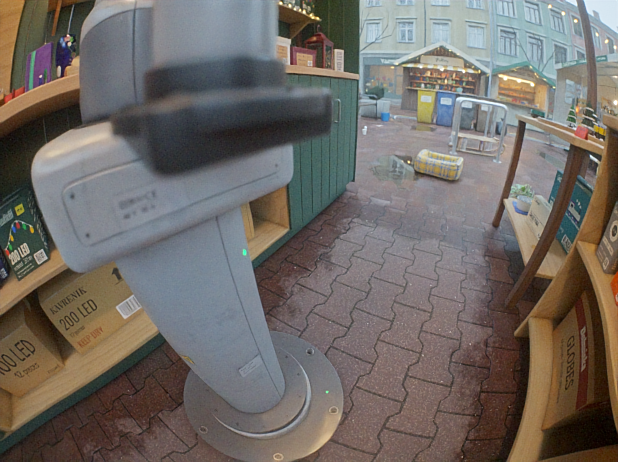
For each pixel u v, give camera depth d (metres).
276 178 0.210
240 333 0.255
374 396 0.509
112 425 0.190
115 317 0.514
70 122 0.552
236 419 0.345
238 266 0.243
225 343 0.240
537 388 0.269
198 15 0.055
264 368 0.323
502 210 1.258
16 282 0.162
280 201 1.134
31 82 0.202
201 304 0.204
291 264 1.094
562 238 0.736
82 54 0.113
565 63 3.008
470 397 0.428
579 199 0.640
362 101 6.159
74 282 0.391
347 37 1.486
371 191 1.864
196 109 0.051
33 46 0.244
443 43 7.291
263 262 1.101
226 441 0.317
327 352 0.670
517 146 1.095
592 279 0.267
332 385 0.522
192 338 0.213
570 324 0.344
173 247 0.172
